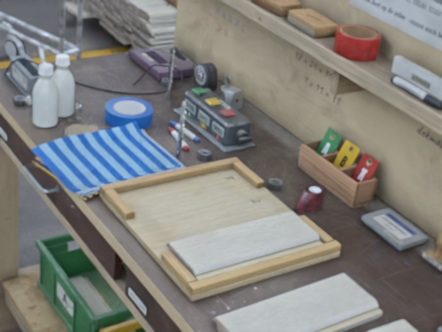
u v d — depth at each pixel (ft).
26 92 7.282
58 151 6.455
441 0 5.587
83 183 6.093
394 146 6.213
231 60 7.838
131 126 6.880
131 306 5.808
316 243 5.682
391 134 6.217
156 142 6.844
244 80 7.716
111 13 15.938
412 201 6.156
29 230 10.730
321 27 6.268
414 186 6.112
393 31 6.013
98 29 17.083
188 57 8.487
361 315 5.125
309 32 6.322
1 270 8.494
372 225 6.021
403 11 5.893
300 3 6.696
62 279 7.799
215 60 8.071
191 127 7.145
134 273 5.441
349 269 5.593
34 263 10.148
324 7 6.597
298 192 6.396
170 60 7.401
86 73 7.876
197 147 6.846
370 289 5.426
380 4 6.070
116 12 15.794
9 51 15.282
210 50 8.115
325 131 6.859
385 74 5.825
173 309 5.055
